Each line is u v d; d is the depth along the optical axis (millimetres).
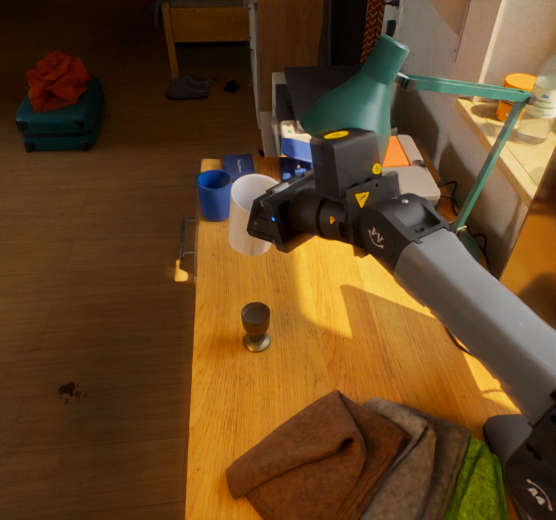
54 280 2107
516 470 426
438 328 988
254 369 916
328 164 539
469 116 1222
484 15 1193
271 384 894
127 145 2872
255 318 919
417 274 471
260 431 831
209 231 1194
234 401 869
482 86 899
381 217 501
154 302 2022
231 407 861
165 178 2645
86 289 2072
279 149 1589
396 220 492
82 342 1880
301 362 927
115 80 3461
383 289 1061
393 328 987
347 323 994
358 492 703
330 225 580
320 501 706
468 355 943
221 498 756
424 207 509
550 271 720
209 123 3065
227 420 844
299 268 1105
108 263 2182
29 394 1725
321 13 2474
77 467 1547
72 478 1524
